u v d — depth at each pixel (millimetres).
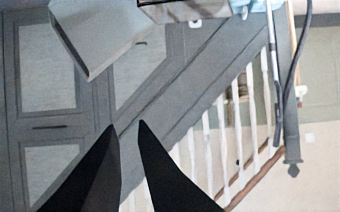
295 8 3988
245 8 2887
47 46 3244
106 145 152
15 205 3202
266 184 4201
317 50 4230
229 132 4240
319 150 4189
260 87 4243
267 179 4203
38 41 3249
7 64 3250
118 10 476
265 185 4201
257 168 3138
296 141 3109
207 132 3167
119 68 3209
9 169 3215
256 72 4251
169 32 3212
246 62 3162
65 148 3204
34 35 3253
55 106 3221
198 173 4238
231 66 3166
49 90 3229
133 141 3178
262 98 4238
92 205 131
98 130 3196
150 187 126
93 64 471
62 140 3218
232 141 4235
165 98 3179
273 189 4196
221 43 3176
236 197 3132
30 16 3257
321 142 4191
